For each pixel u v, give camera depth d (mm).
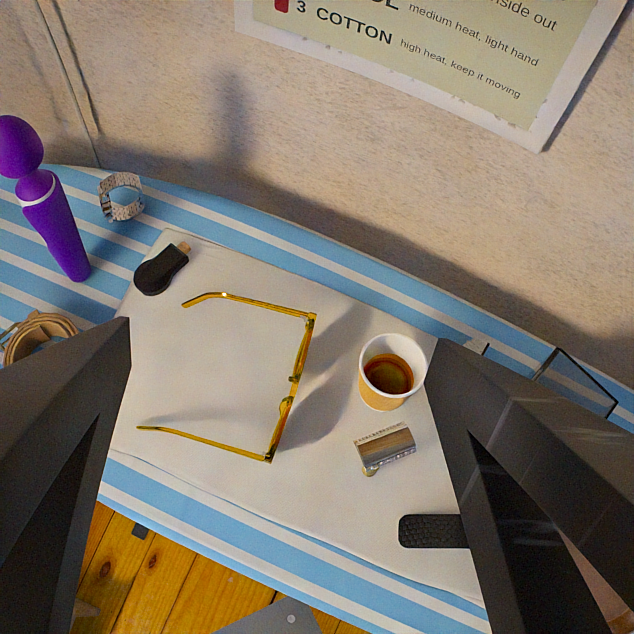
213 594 1399
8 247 581
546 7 350
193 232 615
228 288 607
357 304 625
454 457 100
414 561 586
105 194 550
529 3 352
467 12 379
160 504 561
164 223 612
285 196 720
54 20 535
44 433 60
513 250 647
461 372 95
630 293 622
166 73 566
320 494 584
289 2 424
